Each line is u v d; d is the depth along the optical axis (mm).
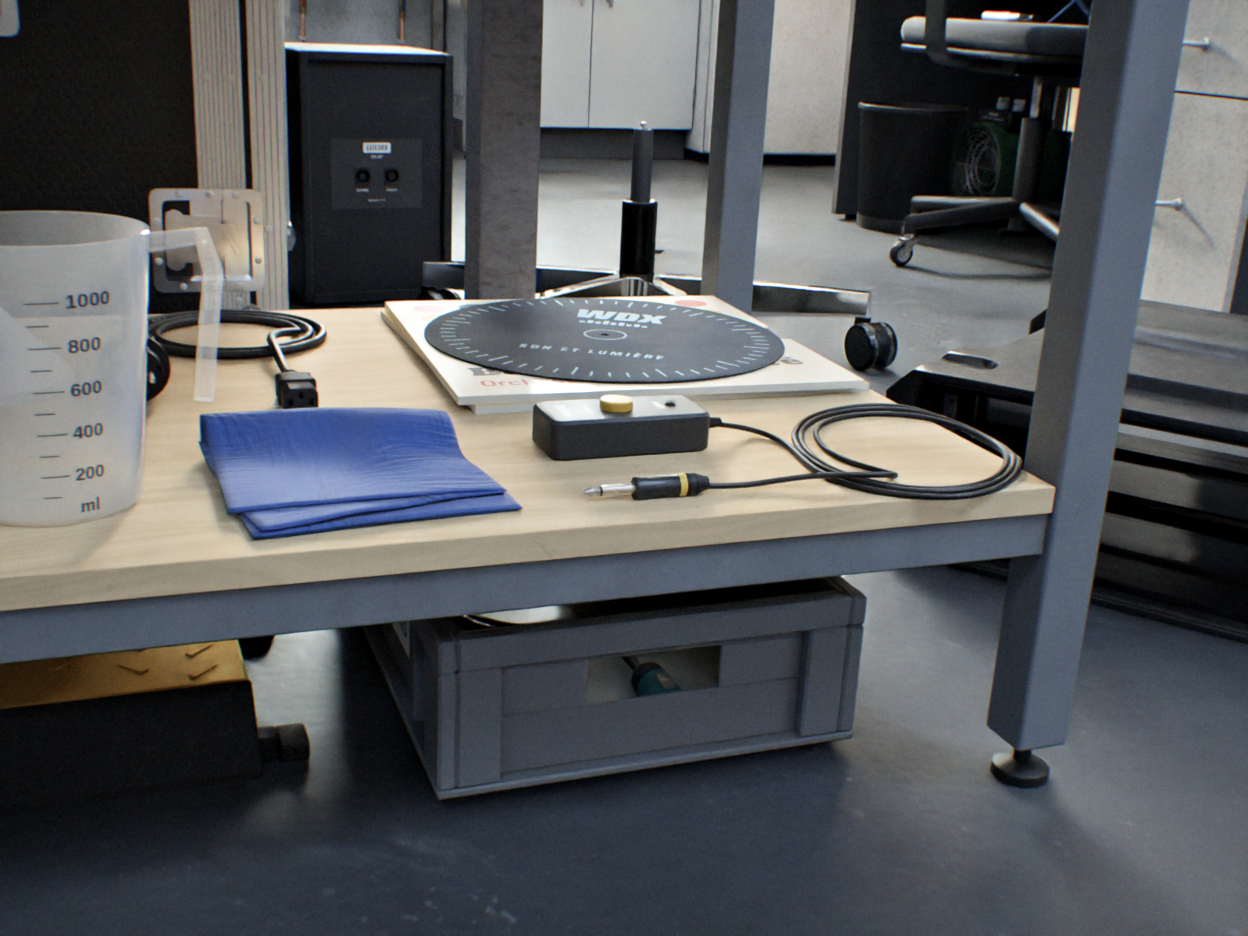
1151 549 1370
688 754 957
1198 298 2389
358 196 2266
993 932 813
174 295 1382
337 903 809
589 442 893
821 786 957
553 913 810
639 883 842
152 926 781
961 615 1241
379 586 754
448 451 874
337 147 2227
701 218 3438
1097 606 1275
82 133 1307
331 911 802
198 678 964
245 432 861
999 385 1276
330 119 2209
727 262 1356
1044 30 2632
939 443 969
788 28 4469
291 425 872
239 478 808
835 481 874
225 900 807
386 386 1038
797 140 4604
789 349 1161
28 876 819
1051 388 891
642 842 883
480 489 812
